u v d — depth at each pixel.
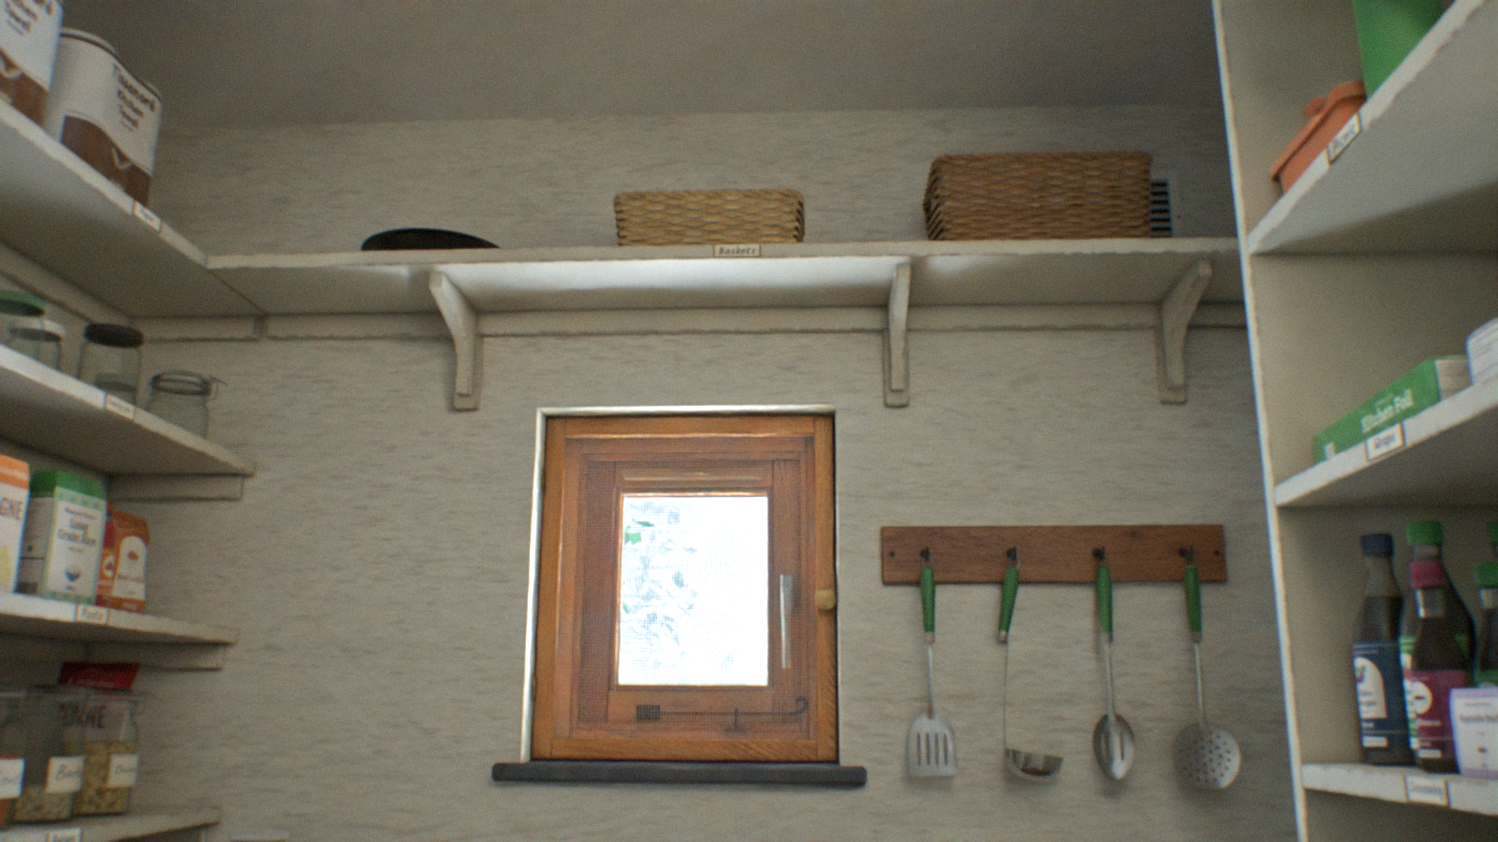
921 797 1.791
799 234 1.880
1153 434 1.907
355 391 2.004
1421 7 1.088
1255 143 1.404
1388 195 1.208
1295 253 1.364
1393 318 1.342
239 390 2.017
